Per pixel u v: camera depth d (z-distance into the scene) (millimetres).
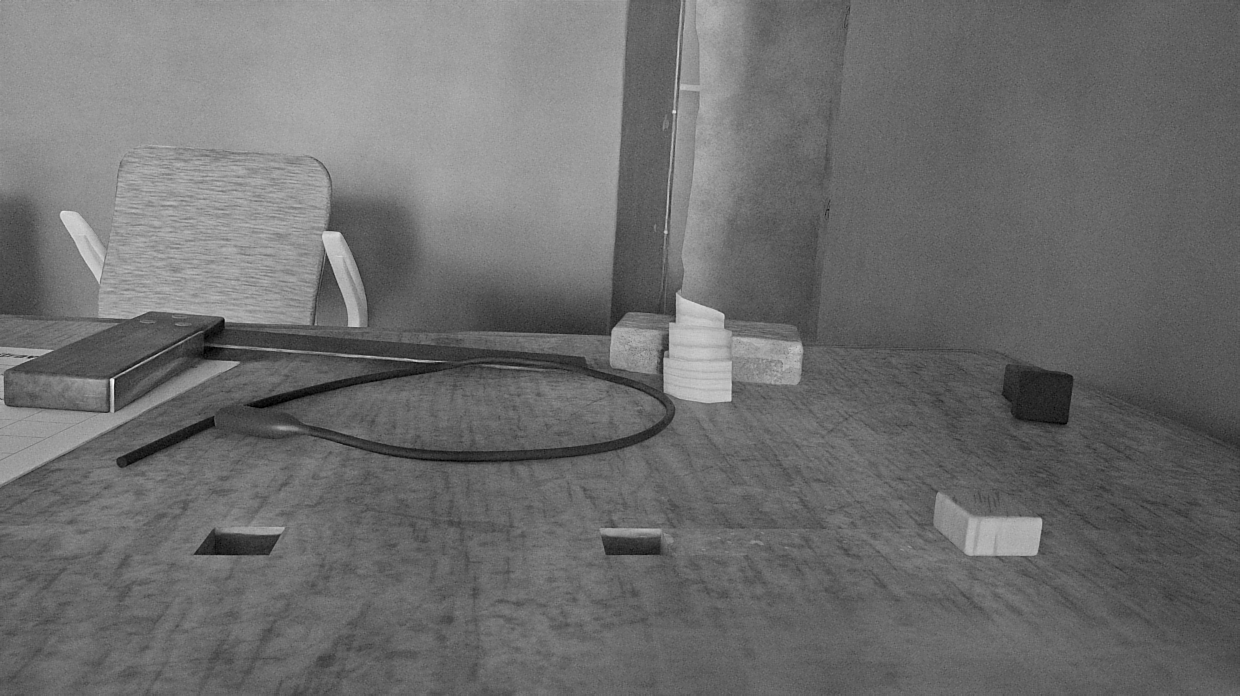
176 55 3117
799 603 263
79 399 389
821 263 2377
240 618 235
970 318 847
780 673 225
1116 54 657
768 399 493
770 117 2334
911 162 980
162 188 1859
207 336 506
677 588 267
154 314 519
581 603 255
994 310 806
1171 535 334
